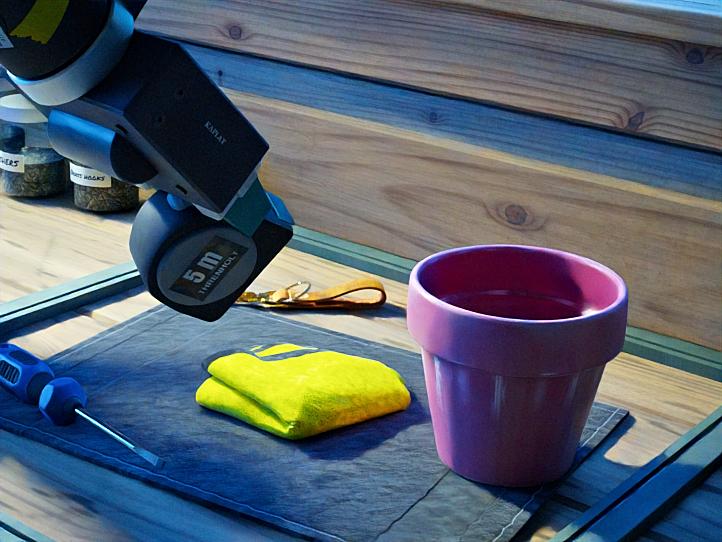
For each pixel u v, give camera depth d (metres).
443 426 0.872
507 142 1.222
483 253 0.926
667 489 0.863
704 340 1.103
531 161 1.173
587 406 0.861
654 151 1.133
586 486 0.886
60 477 0.870
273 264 1.253
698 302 1.098
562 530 0.812
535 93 1.171
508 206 1.189
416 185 1.247
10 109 1.370
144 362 1.030
